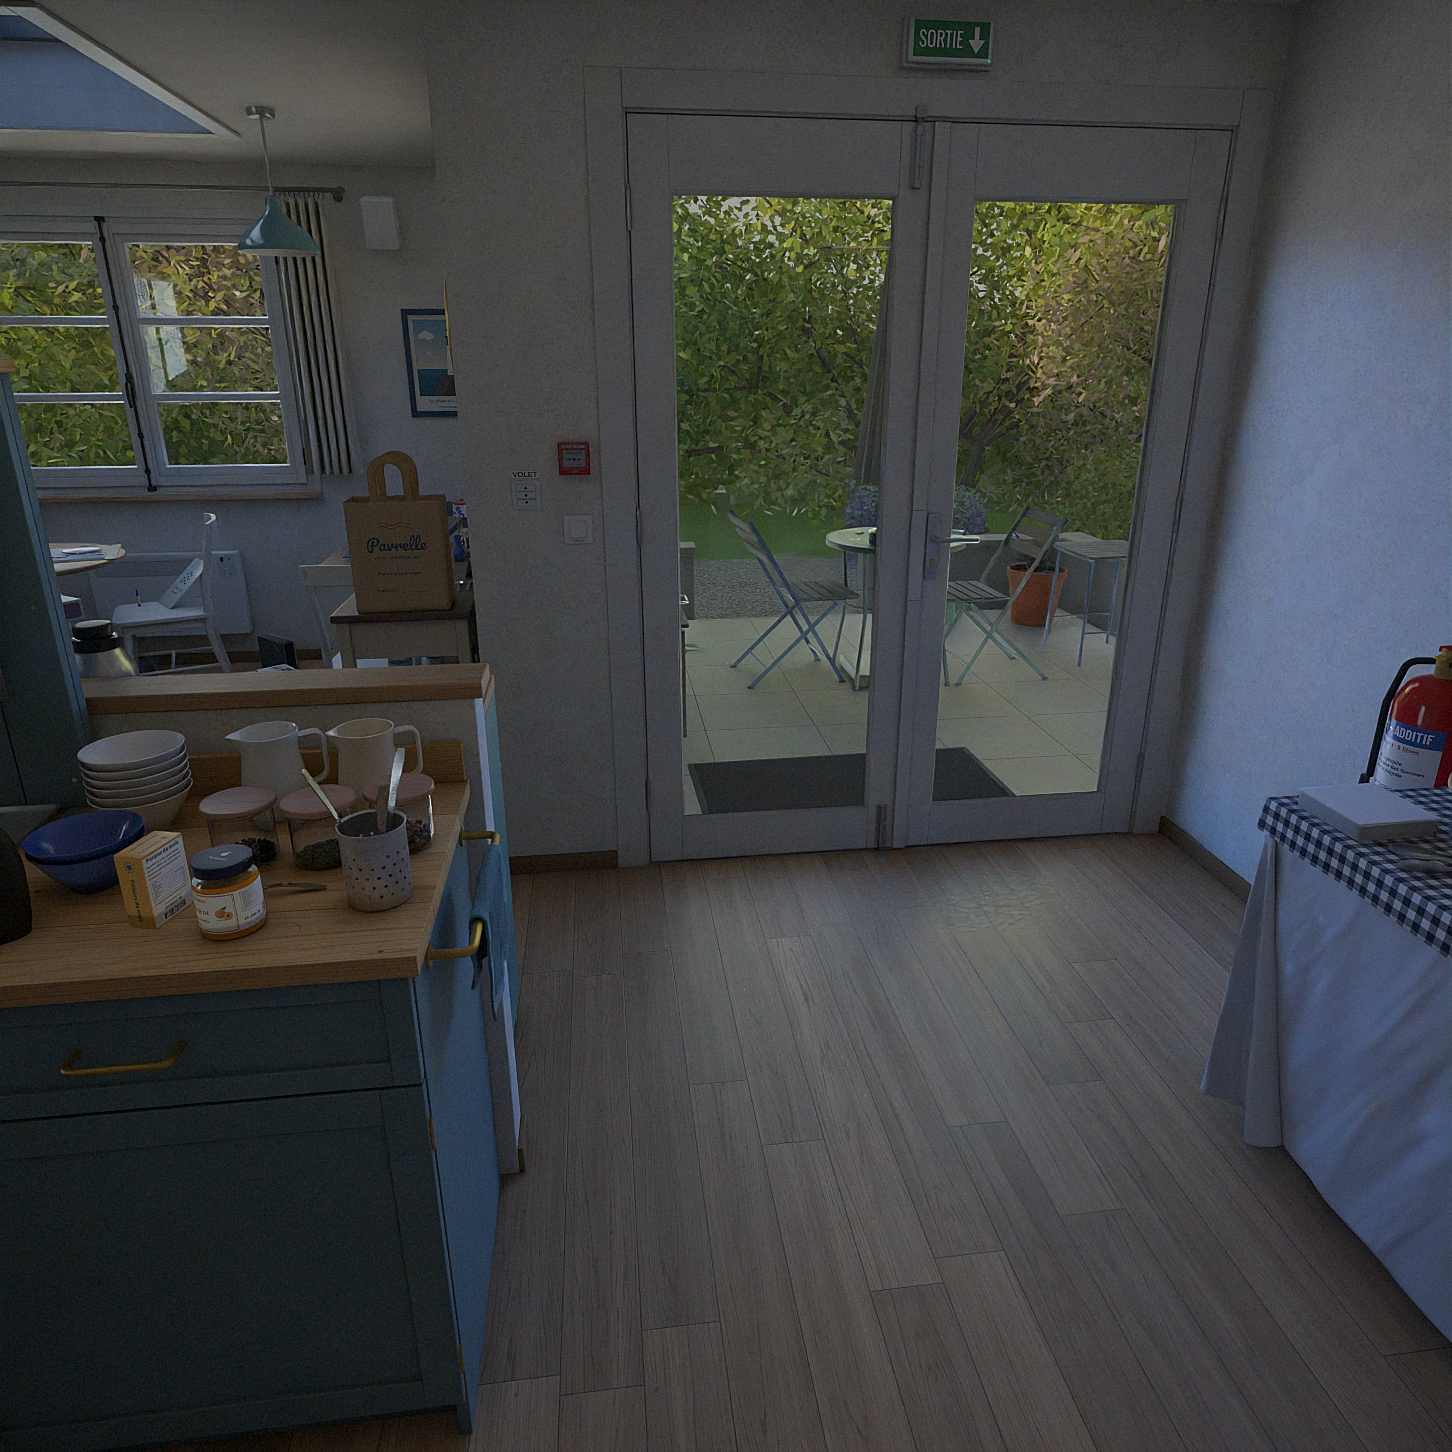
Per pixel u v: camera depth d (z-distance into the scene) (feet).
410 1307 4.607
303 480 16.996
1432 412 7.450
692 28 8.139
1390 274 7.781
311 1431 5.005
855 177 8.673
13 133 13.426
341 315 16.263
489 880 4.926
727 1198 6.396
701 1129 6.972
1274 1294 5.731
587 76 8.121
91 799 4.832
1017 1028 8.023
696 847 10.662
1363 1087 5.696
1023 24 8.446
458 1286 4.773
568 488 9.234
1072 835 11.267
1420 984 5.270
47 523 16.729
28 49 12.723
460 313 8.621
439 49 7.959
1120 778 11.069
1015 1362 5.344
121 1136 4.074
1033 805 11.039
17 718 5.005
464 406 8.877
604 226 8.506
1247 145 8.973
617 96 8.197
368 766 4.956
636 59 8.160
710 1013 8.215
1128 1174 6.579
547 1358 5.370
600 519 9.367
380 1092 4.167
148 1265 4.334
